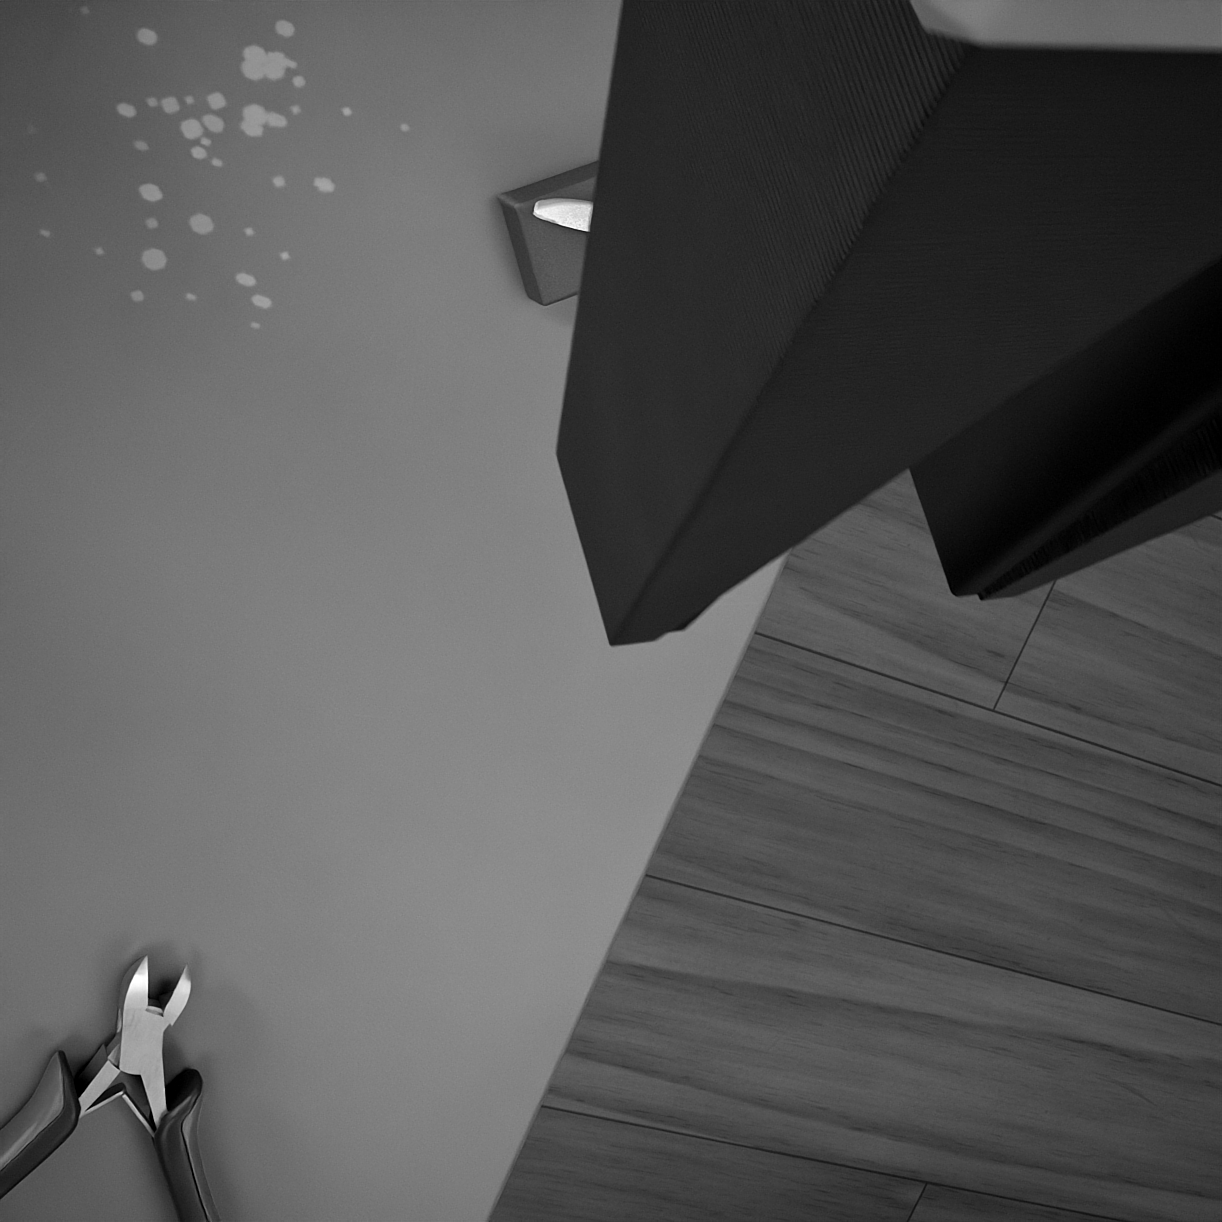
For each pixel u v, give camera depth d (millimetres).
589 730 487
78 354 417
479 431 452
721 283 77
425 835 482
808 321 69
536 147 435
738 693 1374
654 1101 1465
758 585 489
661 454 91
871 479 90
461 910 492
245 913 473
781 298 70
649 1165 1483
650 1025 1442
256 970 479
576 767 489
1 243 405
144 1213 490
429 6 417
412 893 486
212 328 425
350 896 480
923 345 74
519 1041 510
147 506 433
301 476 442
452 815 482
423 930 490
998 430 115
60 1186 480
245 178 416
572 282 434
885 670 1407
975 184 61
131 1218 490
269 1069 489
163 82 405
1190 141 61
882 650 1401
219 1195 496
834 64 61
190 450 432
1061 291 71
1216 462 103
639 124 83
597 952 509
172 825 459
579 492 110
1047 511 112
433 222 433
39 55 395
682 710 494
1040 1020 1564
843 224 63
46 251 408
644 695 489
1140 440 105
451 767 478
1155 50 55
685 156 78
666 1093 1467
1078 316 74
